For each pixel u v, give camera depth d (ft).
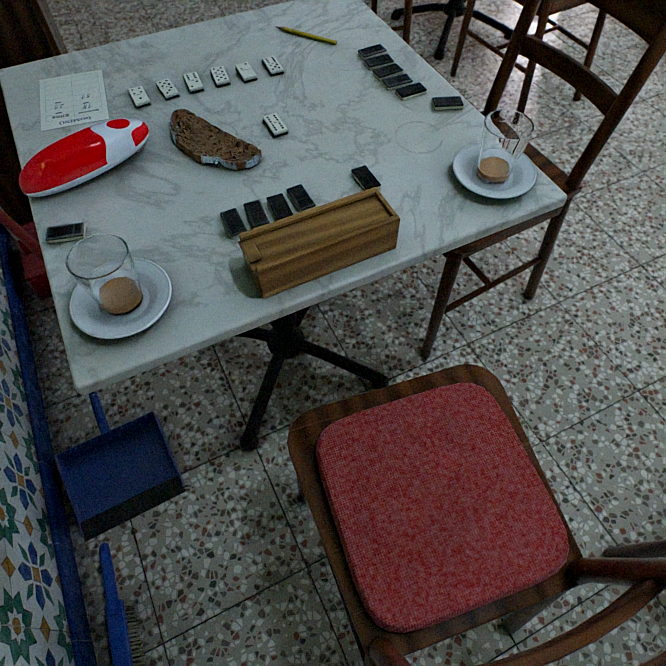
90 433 4.323
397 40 3.150
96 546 3.841
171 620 3.582
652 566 1.833
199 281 2.130
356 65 3.000
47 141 2.615
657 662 1.354
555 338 4.853
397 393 2.903
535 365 4.694
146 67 2.980
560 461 4.209
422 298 5.102
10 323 4.556
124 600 3.648
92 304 2.026
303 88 2.874
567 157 6.267
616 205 5.821
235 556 3.808
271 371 4.310
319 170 2.504
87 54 3.052
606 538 3.887
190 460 4.200
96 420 4.202
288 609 3.622
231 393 4.530
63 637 3.212
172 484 4.075
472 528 2.387
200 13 8.110
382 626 2.223
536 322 4.950
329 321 4.947
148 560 3.790
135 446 4.250
